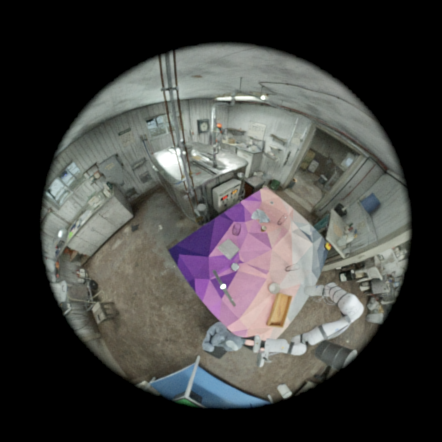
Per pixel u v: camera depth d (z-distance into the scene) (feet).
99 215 3.972
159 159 4.536
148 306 3.849
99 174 3.319
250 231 3.349
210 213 5.106
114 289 3.805
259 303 2.235
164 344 2.777
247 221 3.541
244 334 1.769
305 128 4.000
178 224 6.701
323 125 2.878
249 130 7.146
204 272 2.632
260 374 1.908
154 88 1.151
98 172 3.192
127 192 6.021
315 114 2.537
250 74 0.934
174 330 3.385
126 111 2.150
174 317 3.799
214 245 3.050
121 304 3.442
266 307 2.168
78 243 2.960
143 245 5.716
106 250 5.044
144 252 5.485
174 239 6.132
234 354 2.850
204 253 2.908
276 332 1.742
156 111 3.537
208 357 2.681
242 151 7.794
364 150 1.795
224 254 2.921
